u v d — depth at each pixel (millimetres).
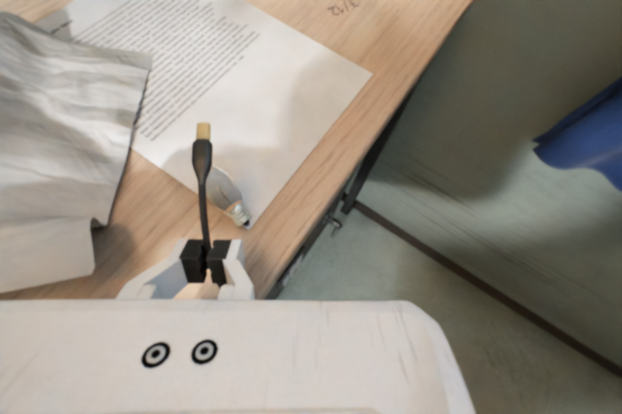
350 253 942
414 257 955
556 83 378
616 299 628
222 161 219
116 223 197
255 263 195
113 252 190
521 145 470
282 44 266
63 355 92
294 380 88
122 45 250
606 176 385
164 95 236
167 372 89
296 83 251
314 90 250
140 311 105
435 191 683
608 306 659
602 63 341
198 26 266
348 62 265
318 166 225
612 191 449
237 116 234
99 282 183
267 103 241
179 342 96
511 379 848
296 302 112
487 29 374
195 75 246
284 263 198
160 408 81
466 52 408
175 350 94
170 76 243
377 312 109
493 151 507
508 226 634
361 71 262
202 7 274
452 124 512
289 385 87
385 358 95
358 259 937
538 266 683
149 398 83
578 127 341
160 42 255
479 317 903
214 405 82
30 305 107
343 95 251
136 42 253
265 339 99
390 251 955
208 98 238
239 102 240
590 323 747
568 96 382
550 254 629
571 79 367
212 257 142
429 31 290
